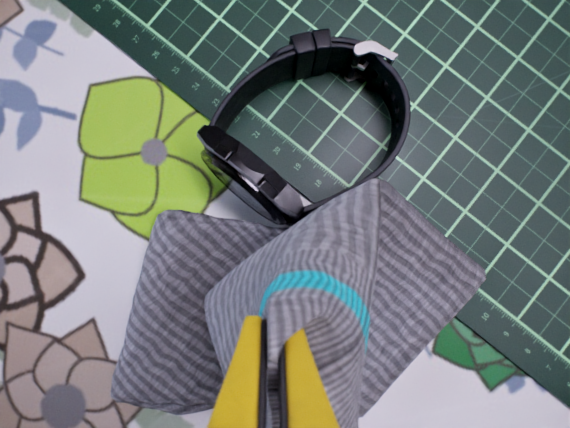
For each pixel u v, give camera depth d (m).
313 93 0.215
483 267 0.211
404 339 0.196
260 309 0.113
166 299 0.195
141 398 0.199
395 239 0.201
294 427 0.073
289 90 0.216
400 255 0.201
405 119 0.187
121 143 0.217
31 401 0.211
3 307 0.213
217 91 0.216
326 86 0.216
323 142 0.214
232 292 0.157
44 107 0.218
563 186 0.213
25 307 0.213
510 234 0.211
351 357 0.108
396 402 0.210
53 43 0.220
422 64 0.216
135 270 0.214
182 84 0.216
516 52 0.216
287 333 0.091
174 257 0.194
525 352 0.208
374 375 0.195
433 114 0.215
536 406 0.210
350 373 0.109
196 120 0.218
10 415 0.210
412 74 0.216
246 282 0.145
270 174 0.169
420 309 0.197
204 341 0.199
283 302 0.097
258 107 0.215
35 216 0.215
